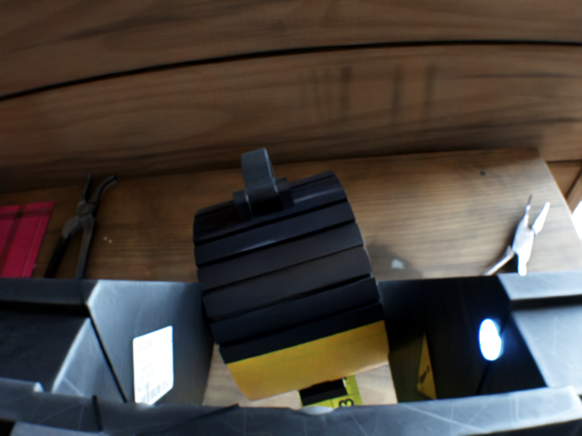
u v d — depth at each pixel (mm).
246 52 309
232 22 289
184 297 100
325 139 380
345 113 358
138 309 70
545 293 51
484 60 316
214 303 118
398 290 114
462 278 68
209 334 127
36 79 312
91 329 53
